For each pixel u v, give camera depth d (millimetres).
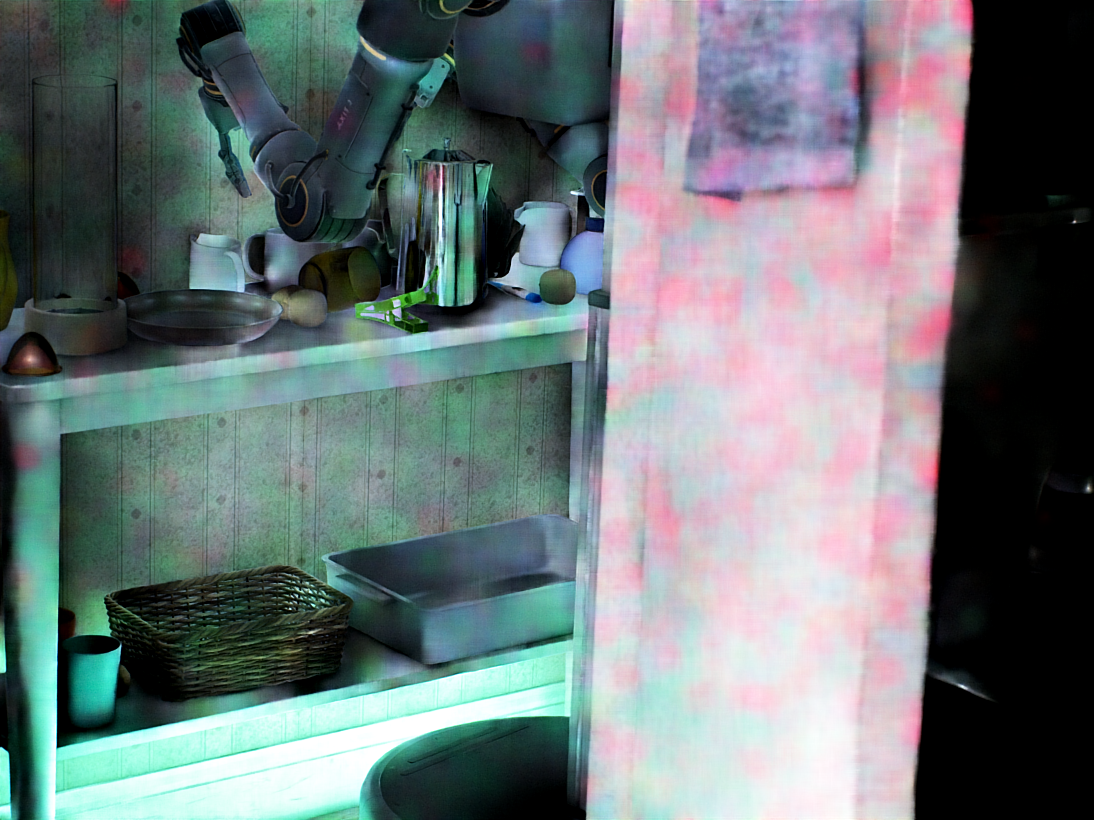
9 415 3308
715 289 2091
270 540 3956
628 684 2564
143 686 3656
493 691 4262
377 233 3766
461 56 3289
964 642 2430
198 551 3889
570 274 3749
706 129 1843
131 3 3632
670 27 2400
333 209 3294
